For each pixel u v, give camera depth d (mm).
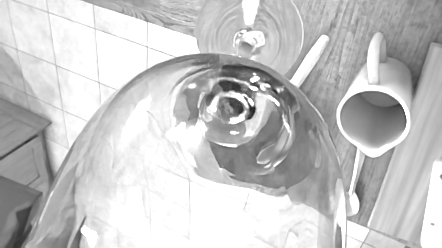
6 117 2405
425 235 512
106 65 1960
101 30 1856
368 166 520
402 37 420
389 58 431
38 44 2113
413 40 416
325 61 473
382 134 422
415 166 478
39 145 2409
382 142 409
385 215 535
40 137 2527
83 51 1983
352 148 517
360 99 462
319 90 496
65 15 1911
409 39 417
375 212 540
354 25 436
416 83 438
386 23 420
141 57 1830
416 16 403
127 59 1876
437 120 437
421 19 402
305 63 459
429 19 399
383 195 520
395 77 391
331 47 461
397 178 498
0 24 2174
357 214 569
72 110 2274
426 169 473
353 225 1775
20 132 2311
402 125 397
